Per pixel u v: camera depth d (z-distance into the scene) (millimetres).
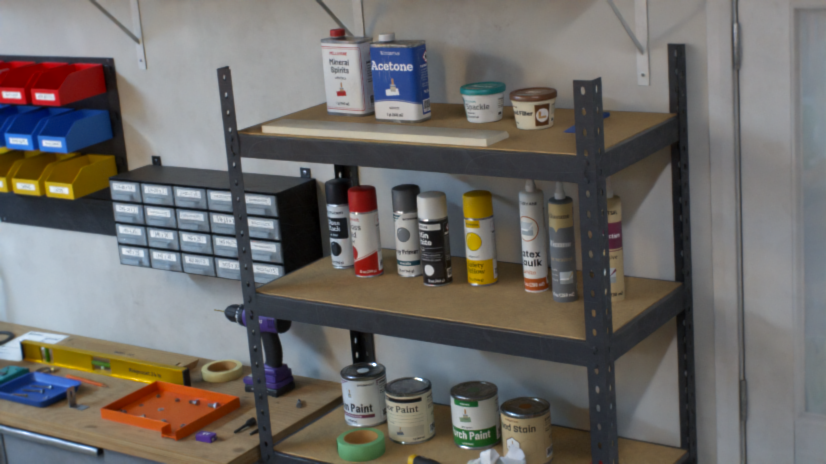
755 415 3023
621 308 2888
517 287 3073
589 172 2619
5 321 4377
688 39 2884
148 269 3957
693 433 3093
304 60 3454
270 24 3484
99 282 4086
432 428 3280
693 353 3056
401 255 3195
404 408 3236
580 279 3091
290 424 3428
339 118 3160
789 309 2917
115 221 3757
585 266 2677
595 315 2692
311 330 3673
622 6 2947
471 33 3169
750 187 2895
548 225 3187
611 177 3066
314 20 3405
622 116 2936
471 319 2897
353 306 3046
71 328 4209
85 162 3946
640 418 3183
